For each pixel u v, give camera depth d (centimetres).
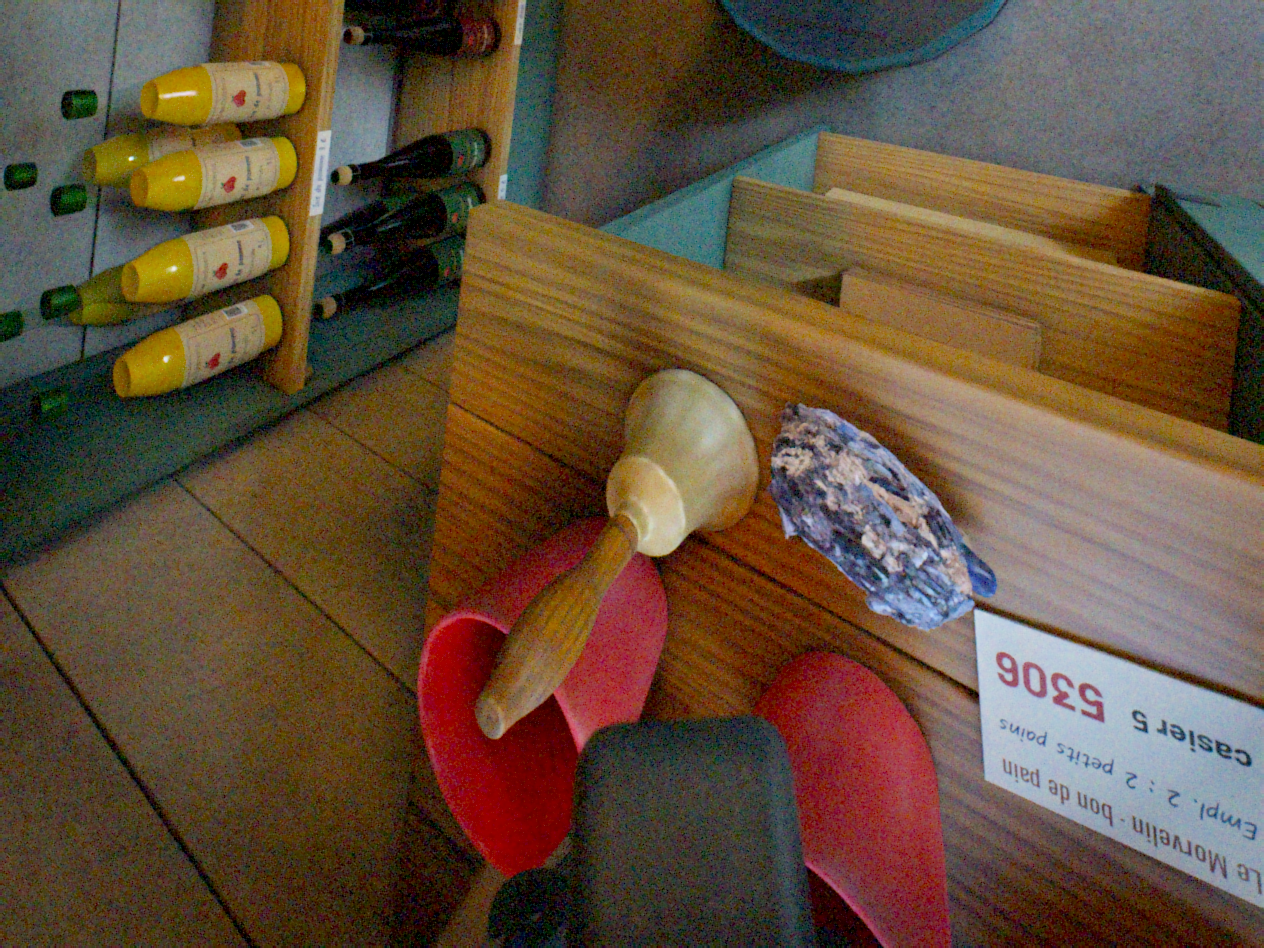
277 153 96.1
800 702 28.4
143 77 104.7
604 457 38.2
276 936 47.3
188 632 67.6
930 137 112.8
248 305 96.1
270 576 74.7
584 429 39.0
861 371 31.5
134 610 69.3
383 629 70.1
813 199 72.7
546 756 32.4
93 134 99.6
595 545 27.9
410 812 44.2
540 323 41.0
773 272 74.5
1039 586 27.6
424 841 43.5
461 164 127.8
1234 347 55.0
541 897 12.2
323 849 52.2
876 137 117.1
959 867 28.5
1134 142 98.9
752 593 33.5
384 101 146.3
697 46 135.3
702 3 135.2
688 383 35.1
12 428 85.2
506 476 41.6
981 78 109.4
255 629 68.6
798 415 31.7
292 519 82.6
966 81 110.5
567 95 150.8
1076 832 26.6
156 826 52.5
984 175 100.0
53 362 98.0
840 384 32.0
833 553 27.0
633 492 30.5
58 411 76.7
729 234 77.3
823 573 31.9
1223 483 24.9
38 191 94.5
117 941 46.3
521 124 143.2
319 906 49.0
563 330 40.1
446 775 30.8
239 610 70.4
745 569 33.9
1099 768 26.1
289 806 54.6
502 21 135.8
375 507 85.8
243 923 47.9
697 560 35.1
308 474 90.1
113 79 101.3
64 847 50.7
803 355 32.9
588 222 146.2
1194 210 76.2
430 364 118.5
